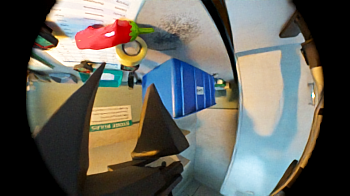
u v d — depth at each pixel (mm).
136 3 50
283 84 178
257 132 266
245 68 325
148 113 80
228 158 715
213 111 942
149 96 84
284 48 147
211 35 112
